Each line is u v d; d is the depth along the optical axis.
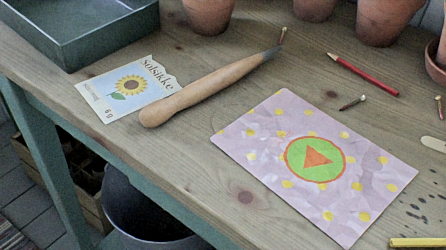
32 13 0.620
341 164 0.448
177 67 0.552
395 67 0.567
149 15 0.580
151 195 0.559
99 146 0.606
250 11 0.651
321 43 0.600
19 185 1.474
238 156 0.450
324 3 0.605
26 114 0.708
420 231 0.398
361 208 0.411
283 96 0.517
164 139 0.466
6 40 0.578
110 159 0.607
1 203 1.422
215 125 0.483
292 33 0.614
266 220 0.400
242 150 0.456
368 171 0.442
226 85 0.517
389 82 0.546
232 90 0.525
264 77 0.544
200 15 0.570
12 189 1.462
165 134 0.471
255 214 0.404
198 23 0.584
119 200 1.026
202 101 0.510
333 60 0.574
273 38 0.604
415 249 0.385
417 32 0.625
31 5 0.634
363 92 0.531
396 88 0.538
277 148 0.460
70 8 0.633
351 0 0.693
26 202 1.428
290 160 0.450
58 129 1.494
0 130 1.645
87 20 0.613
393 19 0.552
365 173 0.441
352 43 0.602
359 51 0.589
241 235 0.392
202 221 0.503
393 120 0.498
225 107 0.504
